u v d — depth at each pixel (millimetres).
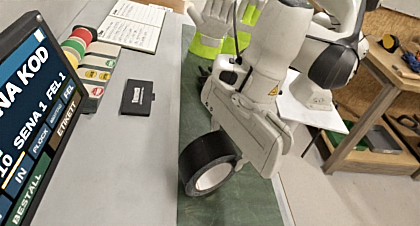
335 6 543
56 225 364
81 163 445
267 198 499
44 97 352
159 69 726
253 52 391
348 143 1528
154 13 979
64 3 697
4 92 291
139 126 546
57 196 393
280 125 380
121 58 714
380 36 1870
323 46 403
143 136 529
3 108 285
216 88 474
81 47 603
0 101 283
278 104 1010
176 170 490
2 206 261
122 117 551
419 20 1843
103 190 421
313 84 1036
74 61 560
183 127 579
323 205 1471
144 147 509
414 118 2344
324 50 398
